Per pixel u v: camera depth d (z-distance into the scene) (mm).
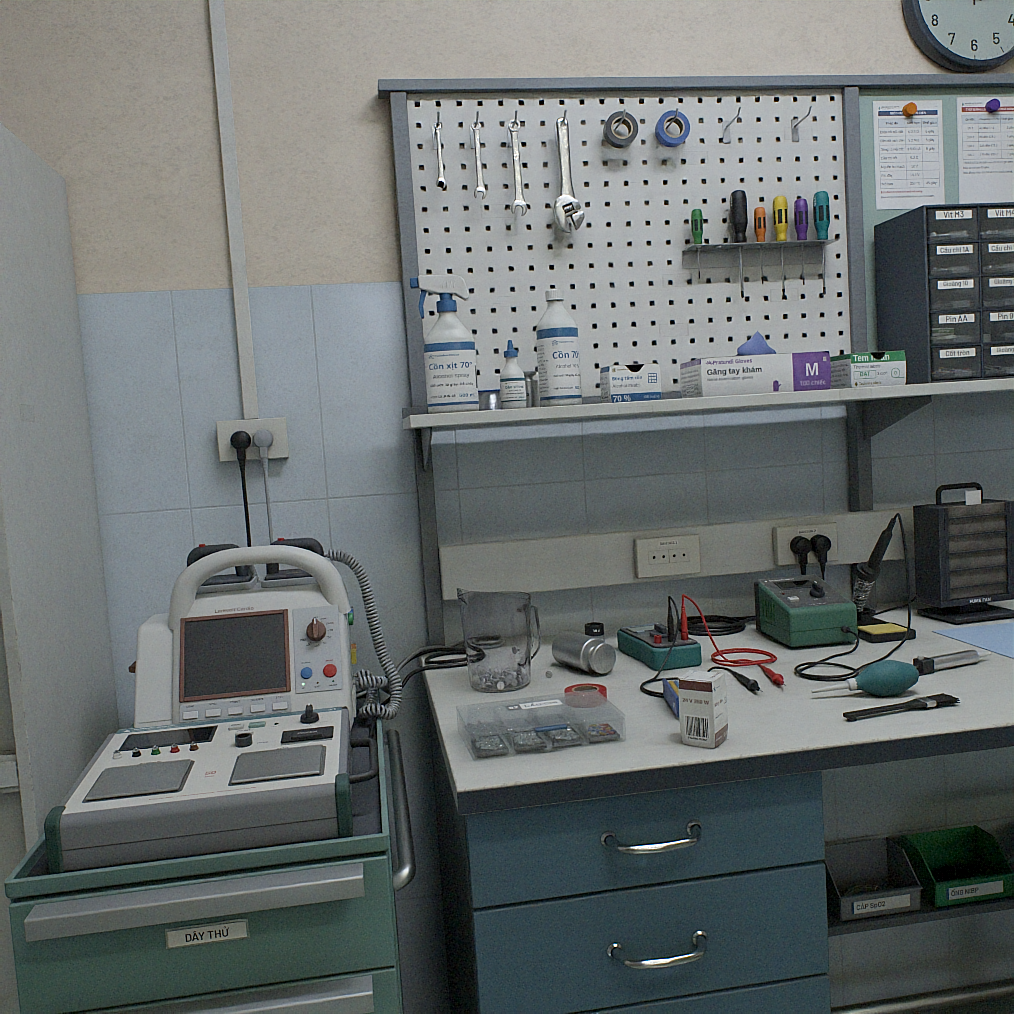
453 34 1750
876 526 1857
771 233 1829
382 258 1758
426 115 1716
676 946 1173
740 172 1812
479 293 1752
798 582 1703
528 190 1753
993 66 1886
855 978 2005
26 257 1426
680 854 1166
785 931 1194
